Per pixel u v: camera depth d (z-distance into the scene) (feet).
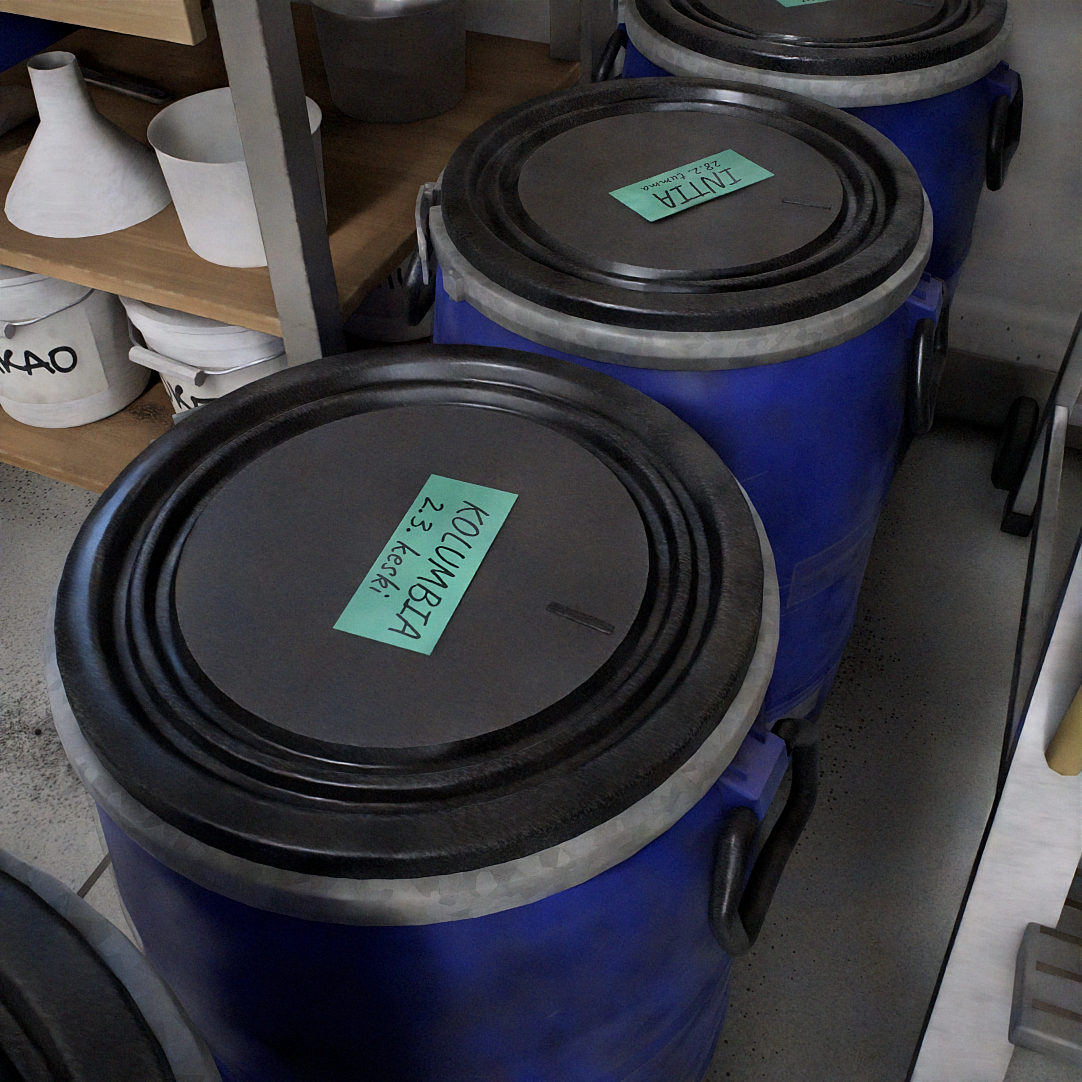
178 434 2.100
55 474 4.401
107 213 3.676
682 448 2.048
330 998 1.715
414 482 2.028
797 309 2.394
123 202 3.697
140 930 1.980
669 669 1.746
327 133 4.151
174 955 1.872
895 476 4.995
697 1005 2.136
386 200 3.801
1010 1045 2.760
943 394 5.190
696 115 3.024
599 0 4.659
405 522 1.952
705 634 1.767
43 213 3.665
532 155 2.882
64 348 4.262
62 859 3.754
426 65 4.062
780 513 2.723
